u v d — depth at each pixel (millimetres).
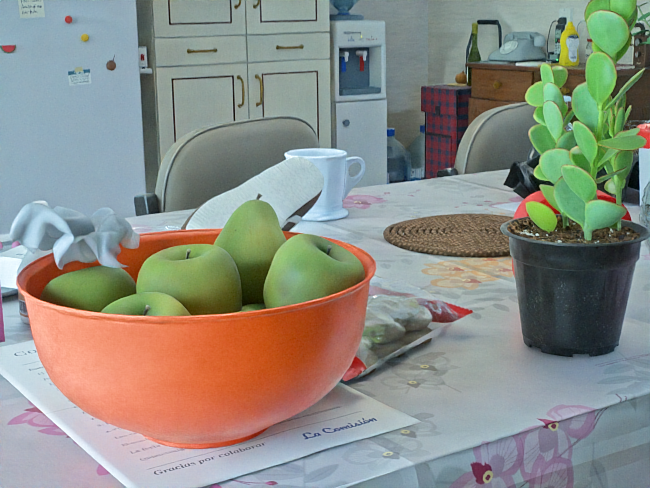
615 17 816
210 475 679
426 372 867
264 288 725
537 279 886
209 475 679
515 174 1663
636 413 801
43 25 3989
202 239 857
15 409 798
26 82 3992
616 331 900
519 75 4751
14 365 894
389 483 680
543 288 885
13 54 3947
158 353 633
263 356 645
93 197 4220
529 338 916
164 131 4631
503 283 1134
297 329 653
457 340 947
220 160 1805
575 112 870
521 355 904
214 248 729
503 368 872
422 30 5816
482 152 1974
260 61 4850
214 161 1795
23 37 3956
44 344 681
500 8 5330
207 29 4655
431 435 735
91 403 671
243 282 777
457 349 922
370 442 727
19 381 855
